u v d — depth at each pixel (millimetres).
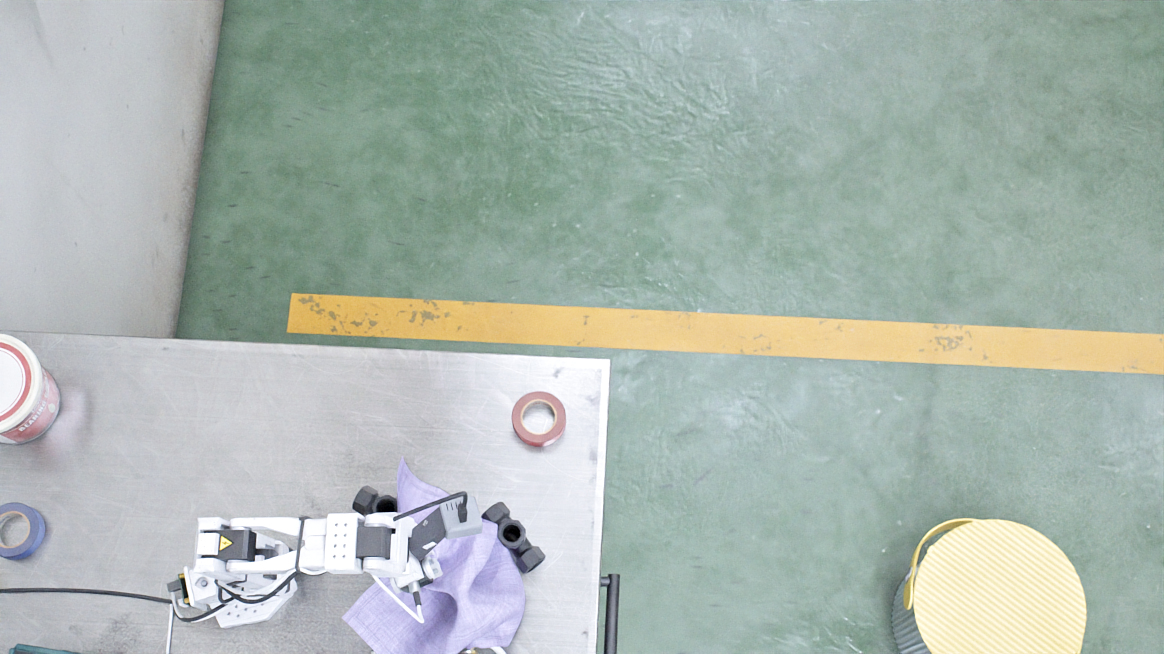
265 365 1679
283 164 2683
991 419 2535
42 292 1978
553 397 1647
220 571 1364
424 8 2785
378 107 2720
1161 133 2706
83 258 2122
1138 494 2495
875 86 2735
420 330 2584
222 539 1363
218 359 1681
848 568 2455
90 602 1595
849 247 2634
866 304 2601
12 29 1842
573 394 1669
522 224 2647
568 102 2723
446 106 2721
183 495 1632
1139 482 2501
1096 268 2622
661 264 2624
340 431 1655
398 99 2725
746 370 2562
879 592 2442
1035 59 2753
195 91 2630
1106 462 2512
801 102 2724
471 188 2669
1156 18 2780
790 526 2477
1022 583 2195
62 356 1682
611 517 2481
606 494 2493
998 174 2679
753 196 2665
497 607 1506
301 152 2691
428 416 1660
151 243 2425
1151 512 2485
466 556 1508
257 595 1505
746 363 2566
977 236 2641
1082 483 2500
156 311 2468
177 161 2544
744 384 2554
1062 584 2195
